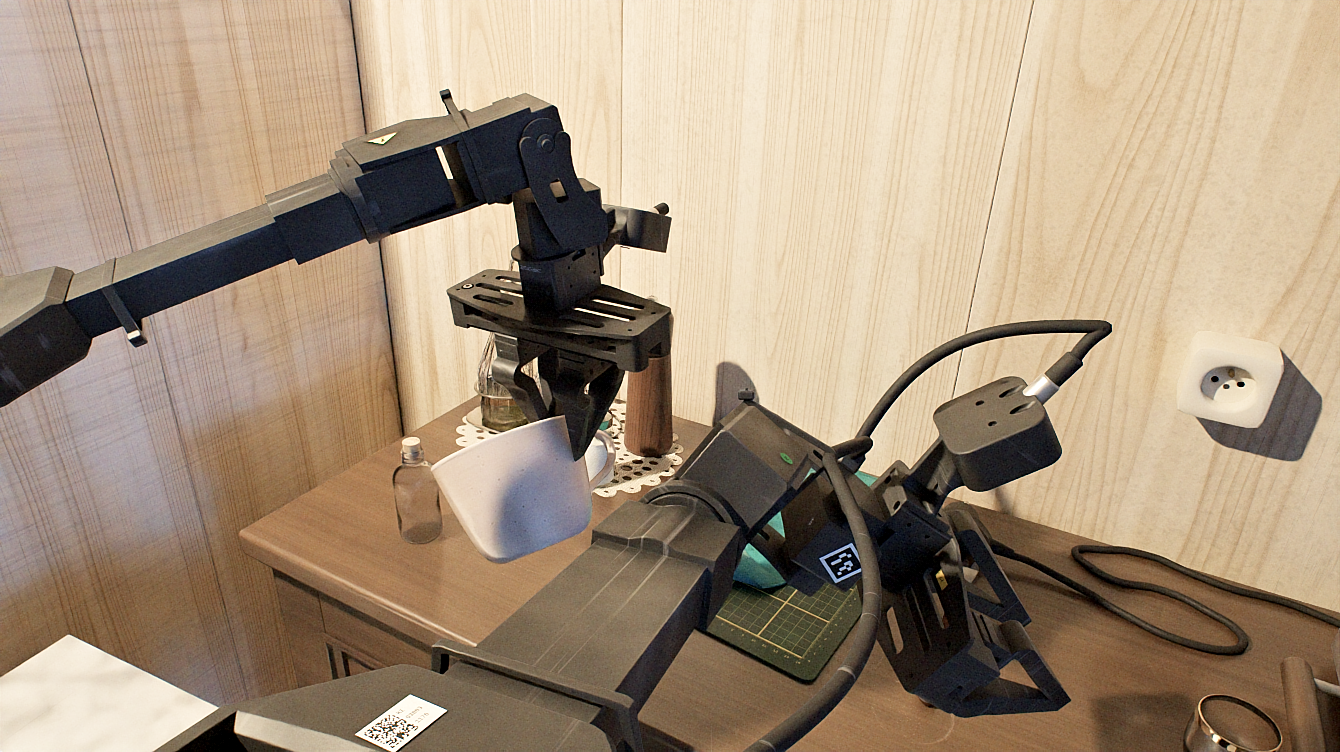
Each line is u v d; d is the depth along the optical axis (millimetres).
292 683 1251
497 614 696
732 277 935
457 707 185
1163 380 758
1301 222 665
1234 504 768
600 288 532
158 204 907
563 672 212
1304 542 751
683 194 926
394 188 432
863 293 867
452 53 1008
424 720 179
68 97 807
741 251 917
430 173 438
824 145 829
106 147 848
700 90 871
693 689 631
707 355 991
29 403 842
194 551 1050
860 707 621
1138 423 782
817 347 916
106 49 826
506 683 205
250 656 1169
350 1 1078
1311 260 671
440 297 1175
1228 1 636
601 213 480
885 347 877
